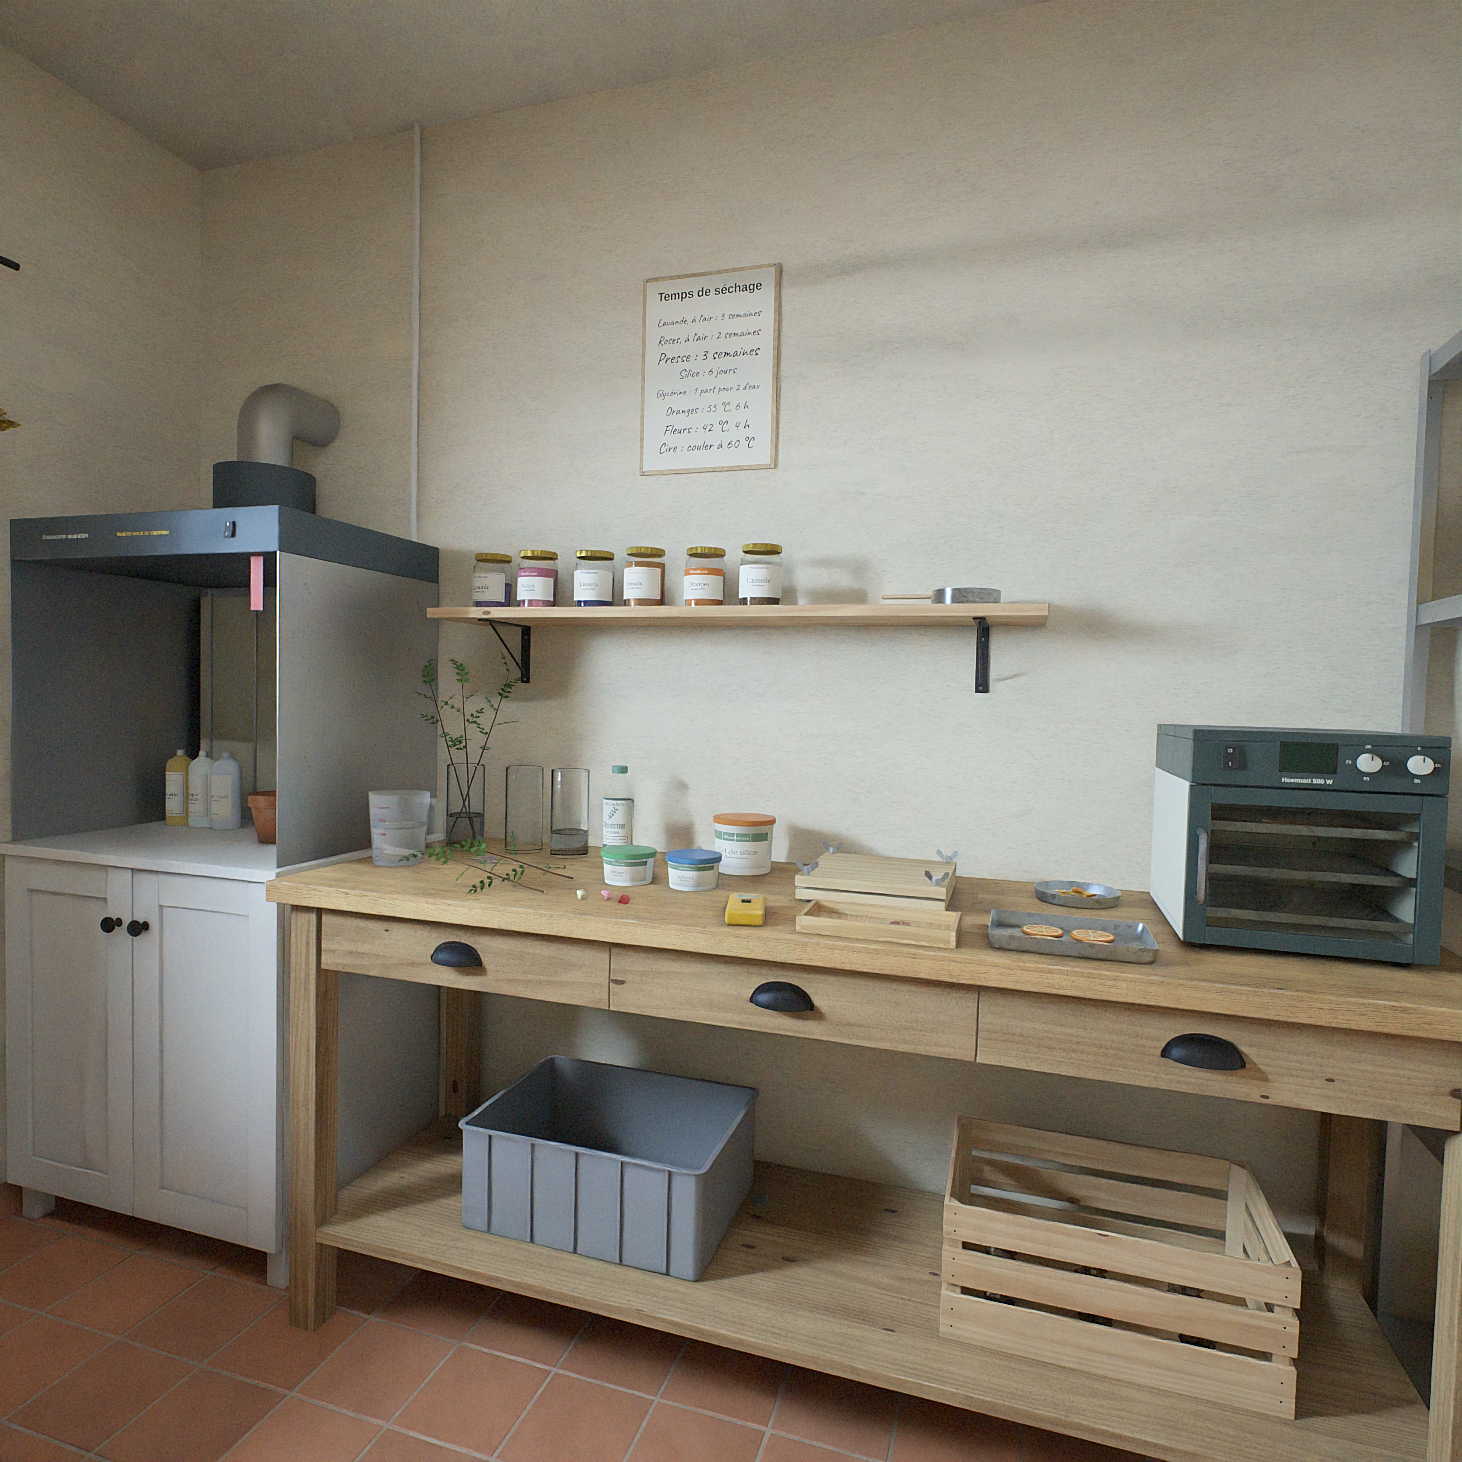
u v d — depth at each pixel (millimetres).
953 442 1828
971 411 1816
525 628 2137
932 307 1833
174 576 2173
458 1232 1675
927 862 1730
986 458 1810
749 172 1941
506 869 1799
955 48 1804
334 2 1795
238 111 2144
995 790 1824
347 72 1999
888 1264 1611
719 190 1963
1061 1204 1809
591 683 2094
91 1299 1757
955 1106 1867
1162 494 1713
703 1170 1540
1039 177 1763
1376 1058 1147
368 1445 1436
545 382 2107
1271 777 1278
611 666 2077
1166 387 1706
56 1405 1498
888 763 1888
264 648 2307
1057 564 1775
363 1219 1708
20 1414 1478
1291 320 1639
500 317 2138
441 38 1887
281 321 2335
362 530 1938
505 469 2147
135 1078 1866
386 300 2235
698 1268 1548
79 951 1915
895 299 1855
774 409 1932
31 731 1999
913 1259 1628
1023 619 1664
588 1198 1603
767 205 1931
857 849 1914
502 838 2180
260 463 2038
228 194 2376
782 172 1919
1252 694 1677
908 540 1862
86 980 1912
